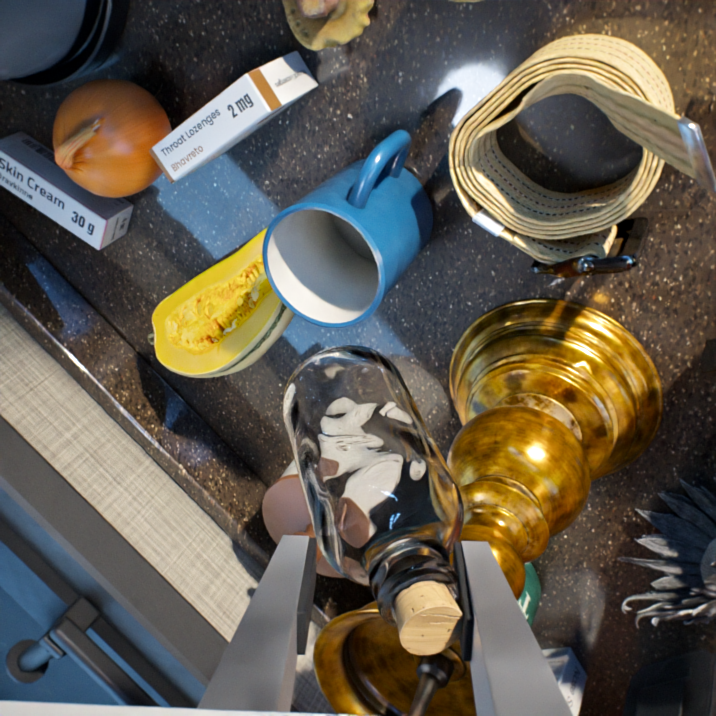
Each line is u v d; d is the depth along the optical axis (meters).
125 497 0.691
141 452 0.722
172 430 0.729
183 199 0.643
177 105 0.603
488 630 0.175
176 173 0.550
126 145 0.557
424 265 0.584
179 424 0.737
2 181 0.662
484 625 0.177
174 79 0.593
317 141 0.571
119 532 0.665
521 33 0.482
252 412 0.727
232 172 0.612
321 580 0.750
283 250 0.533
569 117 0.494
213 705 0.151
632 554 0.634
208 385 0.733
